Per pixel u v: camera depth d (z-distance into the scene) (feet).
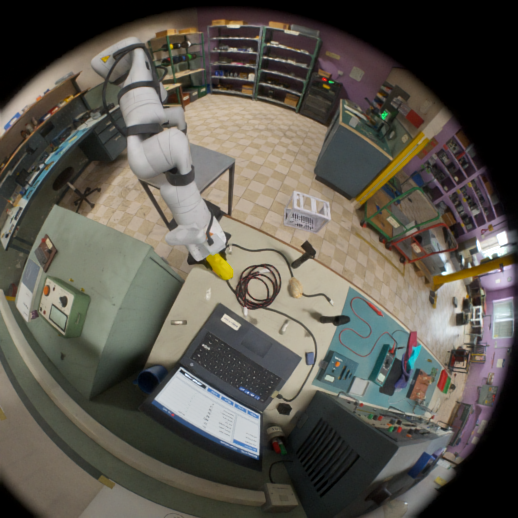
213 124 5.534
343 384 1.596
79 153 3.980
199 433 1.007
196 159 2.243
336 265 4.614
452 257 4.679
